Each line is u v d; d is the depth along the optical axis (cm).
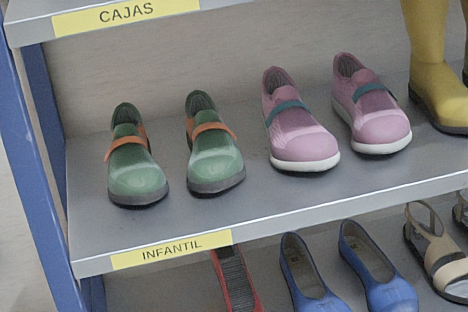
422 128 100.4
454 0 117.5
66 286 83.4
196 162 89.8
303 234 134.3
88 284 108.4
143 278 125.4
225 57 113.0
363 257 121.8
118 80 110.6
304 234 134.4
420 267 119.5
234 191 91.5
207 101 102.8
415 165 92.1
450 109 96.5
